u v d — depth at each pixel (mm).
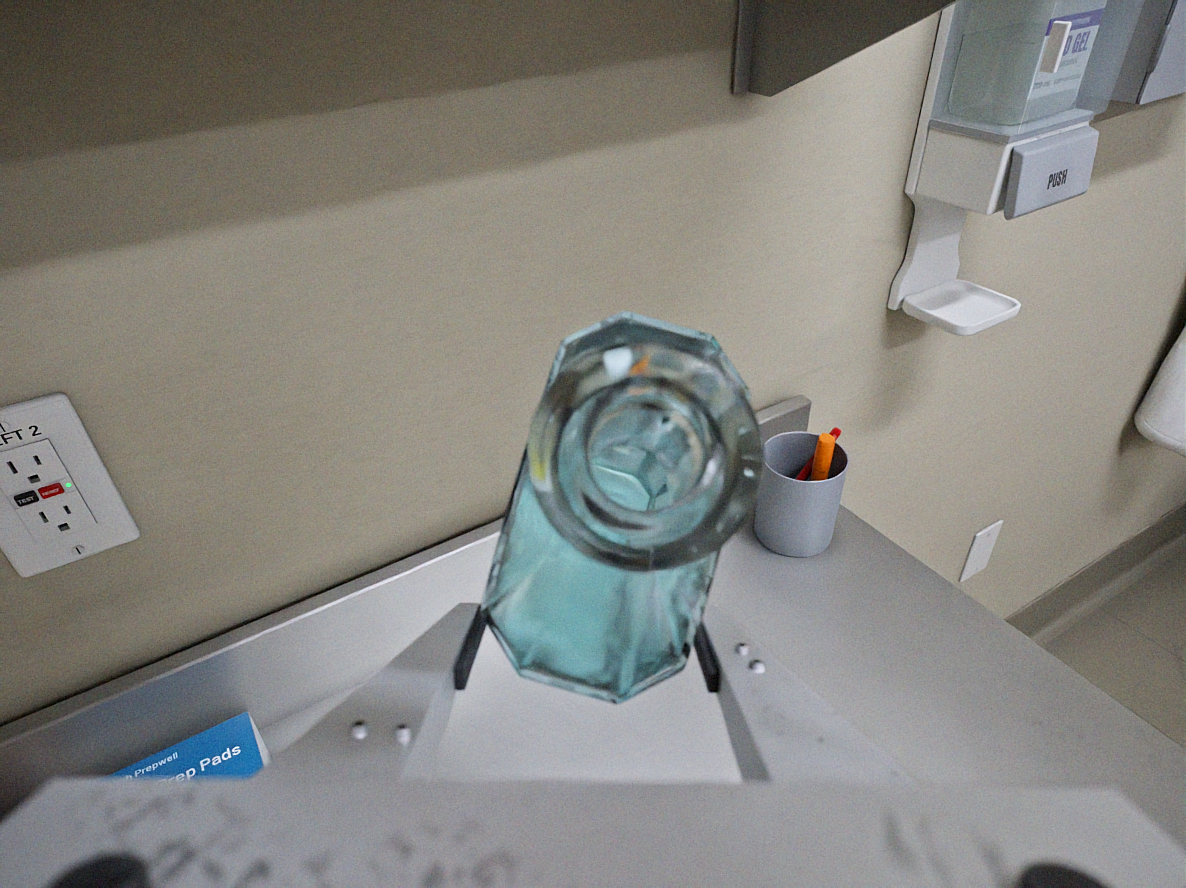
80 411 469
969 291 856
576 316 630
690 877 54
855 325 837
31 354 440
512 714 635
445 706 130
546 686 656
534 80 514
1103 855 57
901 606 712
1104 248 1043
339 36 442
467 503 669
